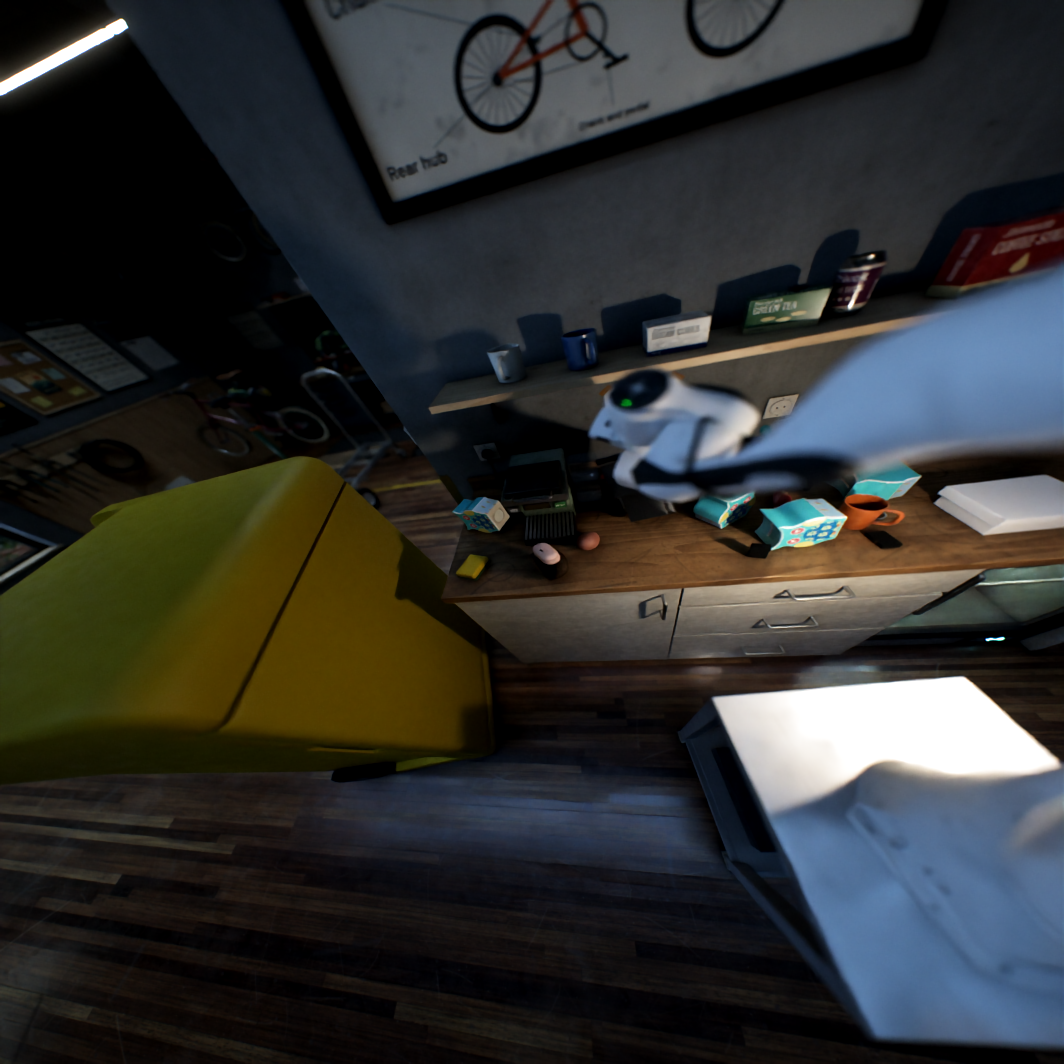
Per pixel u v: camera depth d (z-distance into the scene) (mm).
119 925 1142
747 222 655
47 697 419
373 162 594
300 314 4076
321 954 995
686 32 484
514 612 1003
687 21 477
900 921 384
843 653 1325
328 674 675
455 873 1069
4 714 413
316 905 1079
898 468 824
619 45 495
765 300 673
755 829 812
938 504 797
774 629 1060
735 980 821
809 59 500
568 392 964
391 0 470
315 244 702
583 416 1029
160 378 3642
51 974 1083
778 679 1302
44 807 1513
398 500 3017
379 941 991
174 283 3862
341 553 866
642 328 819
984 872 334
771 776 501
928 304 646
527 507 845
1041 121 545
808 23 476
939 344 178
